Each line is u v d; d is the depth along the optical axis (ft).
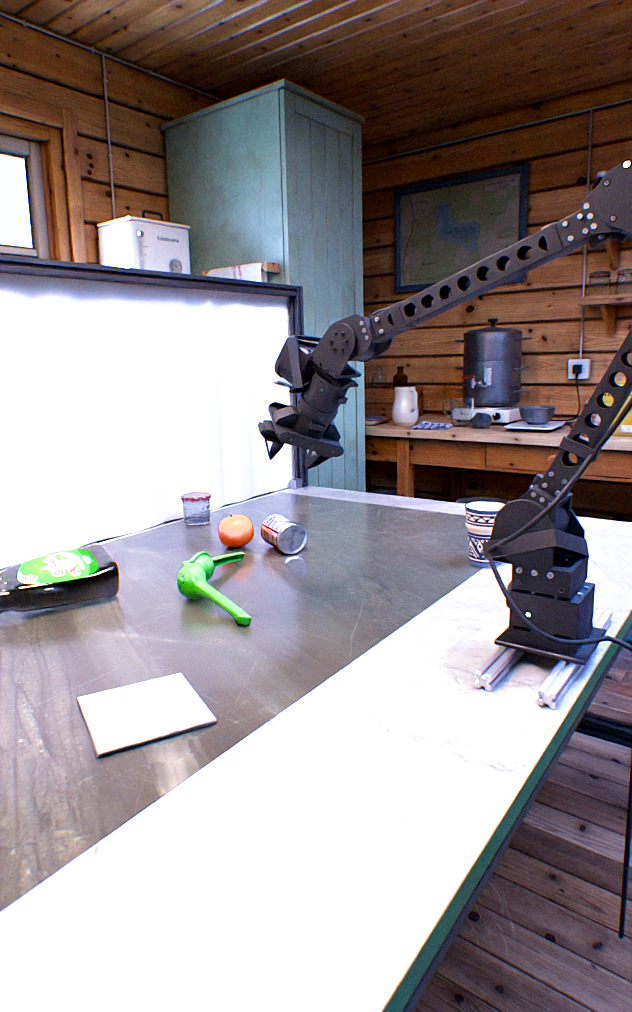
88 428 4.681
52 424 4.427
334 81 8.168
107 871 1.676
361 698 2.499
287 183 6.864
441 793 1.941
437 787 1.969
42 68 6.625
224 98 8.574
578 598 2.632
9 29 6.329
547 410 8.138
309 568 4.046
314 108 7.097
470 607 3.357
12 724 2.374
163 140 7.887
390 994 1.331
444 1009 3.620
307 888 1.606
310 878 1.637
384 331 2.986
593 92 8.626
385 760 2.110
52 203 6.924
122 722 2.338
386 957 1.414
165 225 7.181
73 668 2.803
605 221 2.298
